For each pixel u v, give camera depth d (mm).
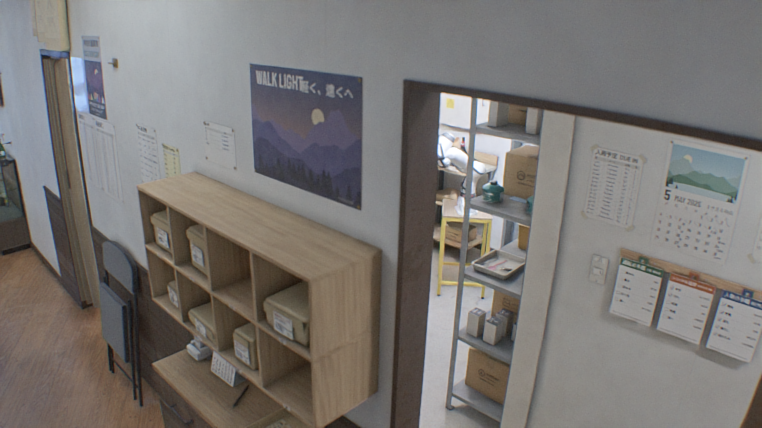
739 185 1741
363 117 1425
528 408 2612
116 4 2376
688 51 839
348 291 1433
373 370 1604
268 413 1955
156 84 2237
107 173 2900
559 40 1003
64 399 3073
